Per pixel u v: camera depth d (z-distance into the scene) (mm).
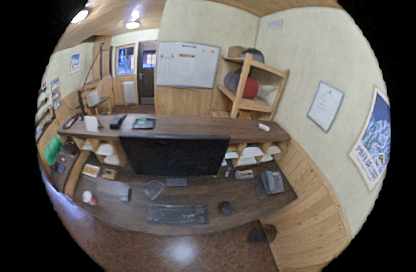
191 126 728
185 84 1486
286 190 740
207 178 783
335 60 323
